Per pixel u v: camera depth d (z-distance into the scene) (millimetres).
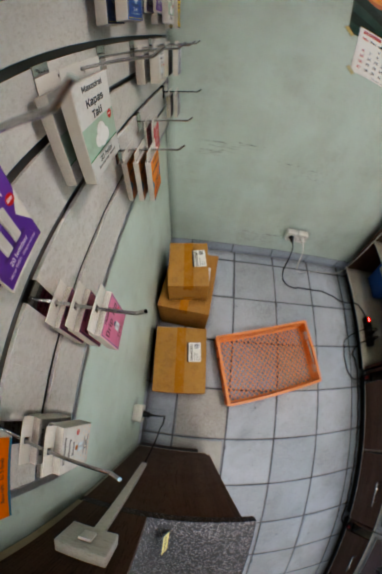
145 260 890
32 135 166
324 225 1283
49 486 235
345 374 1244
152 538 280
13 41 71
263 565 594
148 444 1041
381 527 361
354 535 490
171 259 1141
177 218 1438
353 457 954
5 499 66
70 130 169
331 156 857
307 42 410
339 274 1620
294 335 1379
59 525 193
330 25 296
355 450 973
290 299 1510
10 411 173
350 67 432
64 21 106
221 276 1586
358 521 563
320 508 798
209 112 798
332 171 931
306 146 852
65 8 89
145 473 594
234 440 1088
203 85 685
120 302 632
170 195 1270
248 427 1123
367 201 1021
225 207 1305
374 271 1401
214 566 232
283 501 868
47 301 238
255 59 543
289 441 1066
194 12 385
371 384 1042
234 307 1478
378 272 1348
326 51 415
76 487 326
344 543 504
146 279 948
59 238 268
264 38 449
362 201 1033
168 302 1206
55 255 264
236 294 1523
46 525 177
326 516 753
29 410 208
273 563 592
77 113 154
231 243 1598
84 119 169
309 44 415
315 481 912
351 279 1486
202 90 706
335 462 959
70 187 269
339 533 638
